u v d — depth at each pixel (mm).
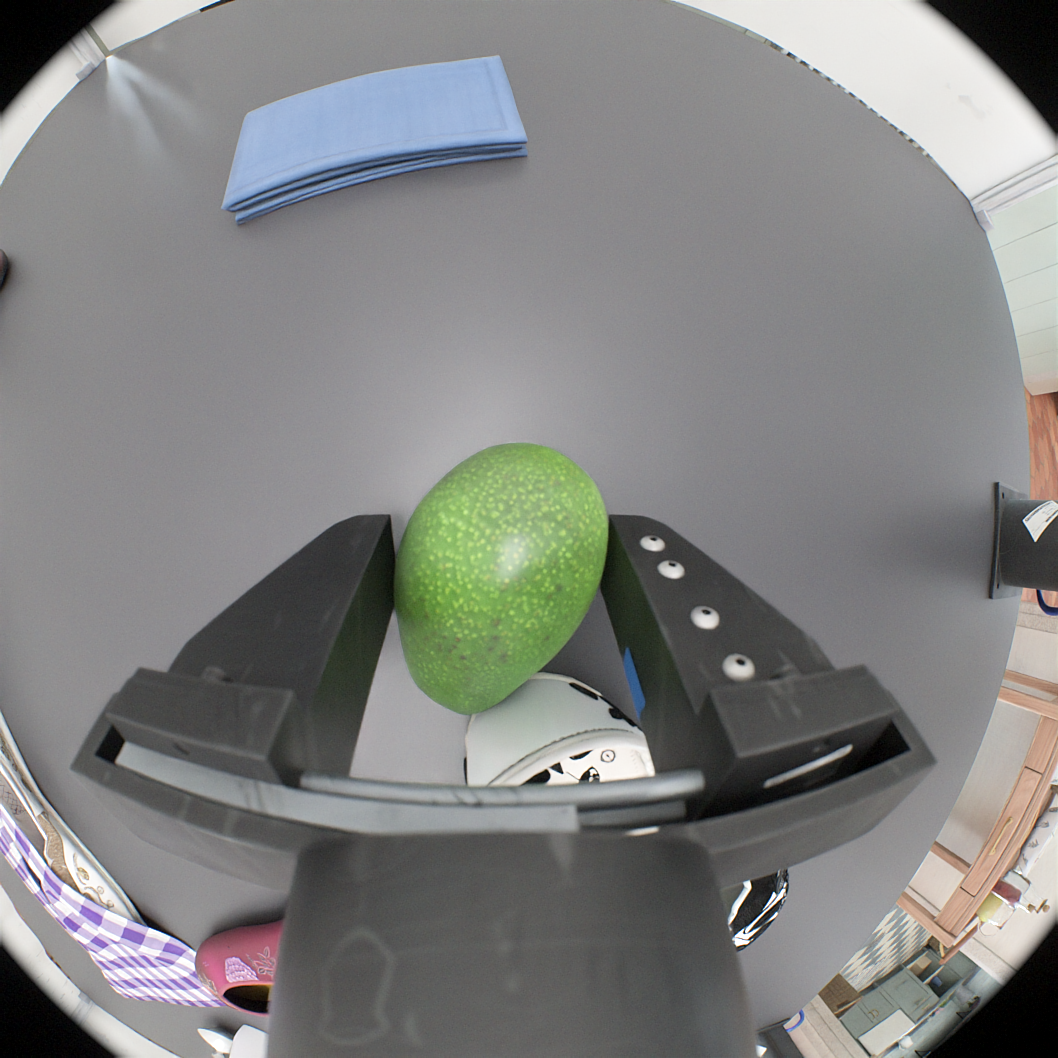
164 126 129
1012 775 634
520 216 157
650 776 59
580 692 146
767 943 190
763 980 195
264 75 135
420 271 154
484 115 139
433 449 157
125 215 132
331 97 131
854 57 134
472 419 158
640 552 108
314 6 131
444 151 142
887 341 179
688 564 104
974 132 115
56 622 138
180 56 119
